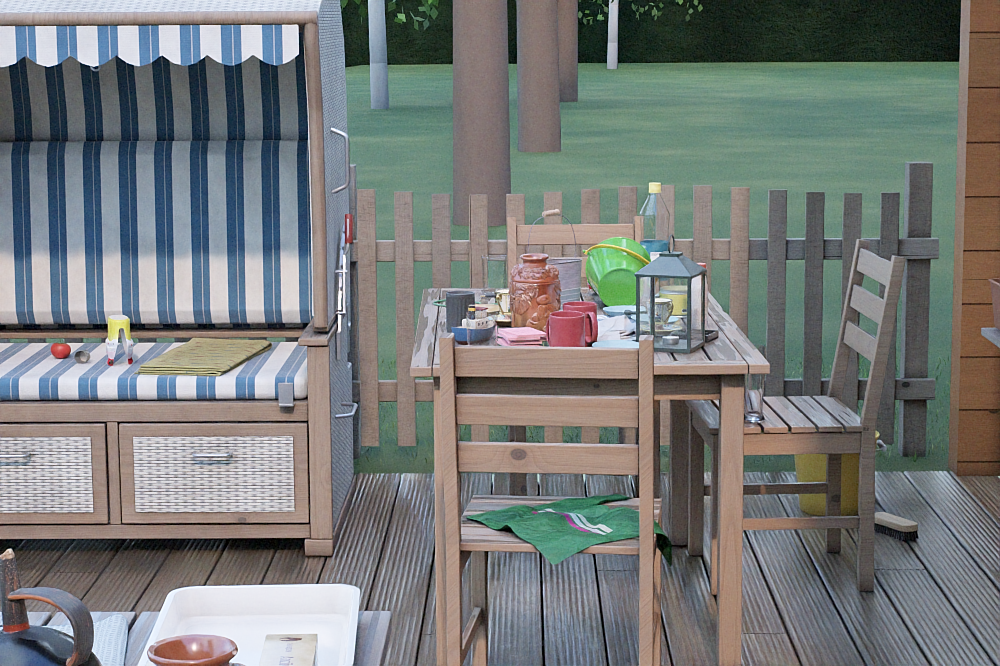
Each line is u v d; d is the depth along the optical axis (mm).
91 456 5727
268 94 6322
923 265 6928
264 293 6351
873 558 5374
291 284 6348
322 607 2297
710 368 4563
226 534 5767
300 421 5810
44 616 2325
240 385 5727
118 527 5767
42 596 1823
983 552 5772
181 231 6335
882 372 5299
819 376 6941
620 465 4075
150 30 5483
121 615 2270
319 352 5675
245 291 6351
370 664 2147
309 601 2297
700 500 5722
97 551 5837
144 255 6343
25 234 6341
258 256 6340
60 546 5893
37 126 6359
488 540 4186
